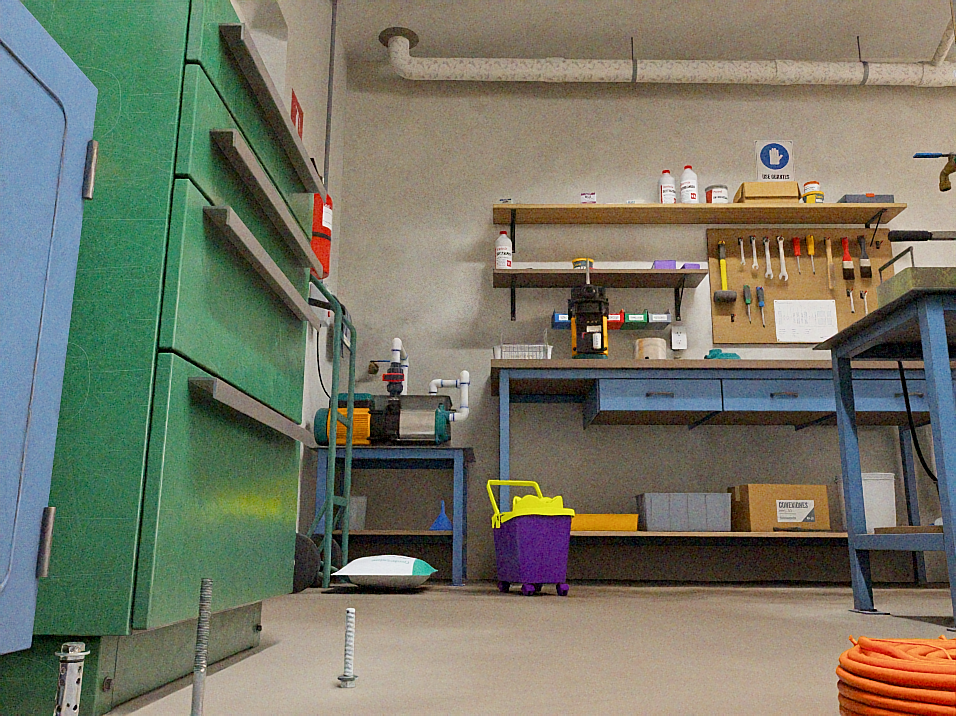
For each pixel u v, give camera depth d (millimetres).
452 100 4426
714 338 4089
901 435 3927
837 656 1322
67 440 881
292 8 3273
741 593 2936
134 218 936
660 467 3971
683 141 4348
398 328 4150
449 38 4284
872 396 3356
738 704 925
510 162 4340
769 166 4304
